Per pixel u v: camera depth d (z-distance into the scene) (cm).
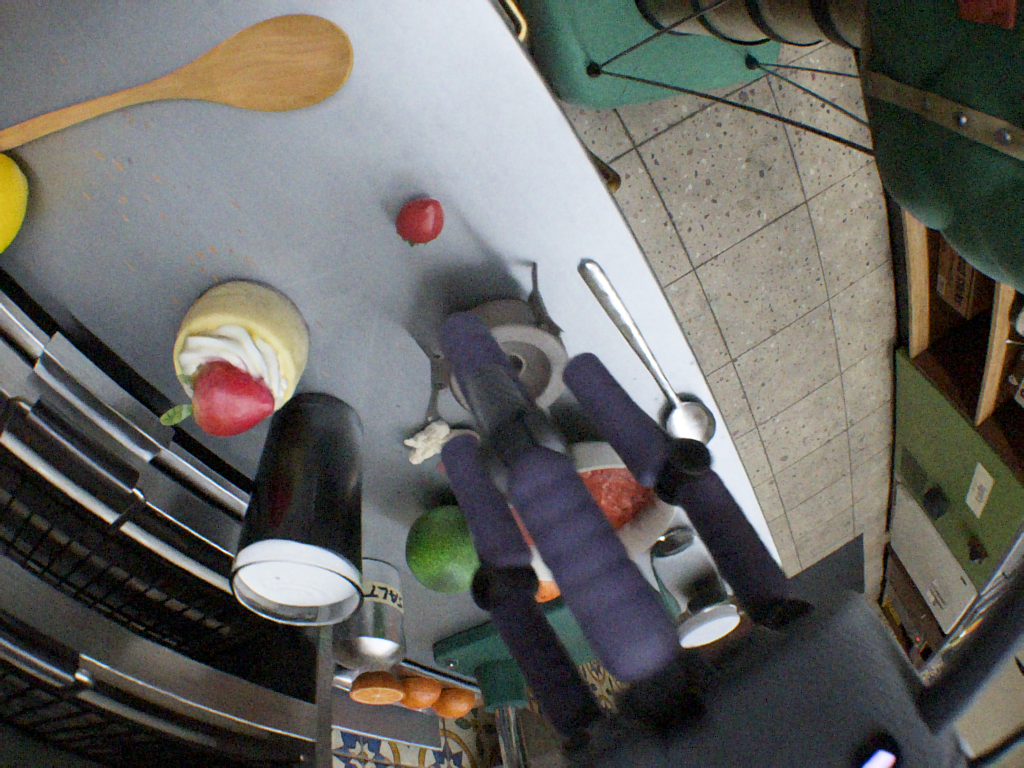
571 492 8.8
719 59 86.9
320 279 27.3
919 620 276.9
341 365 30.9
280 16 17.6
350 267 27.2
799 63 104.8
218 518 29.7
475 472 15.6
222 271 25.6
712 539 12.3
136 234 23.0
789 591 10.8
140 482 25.3
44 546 31.9
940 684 5.4
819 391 181.5
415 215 23.9
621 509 40.3
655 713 6.6
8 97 15.8
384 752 62.0
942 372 152.5
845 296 154.6
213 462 33.8
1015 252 21.5
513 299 30.4
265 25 17.8
